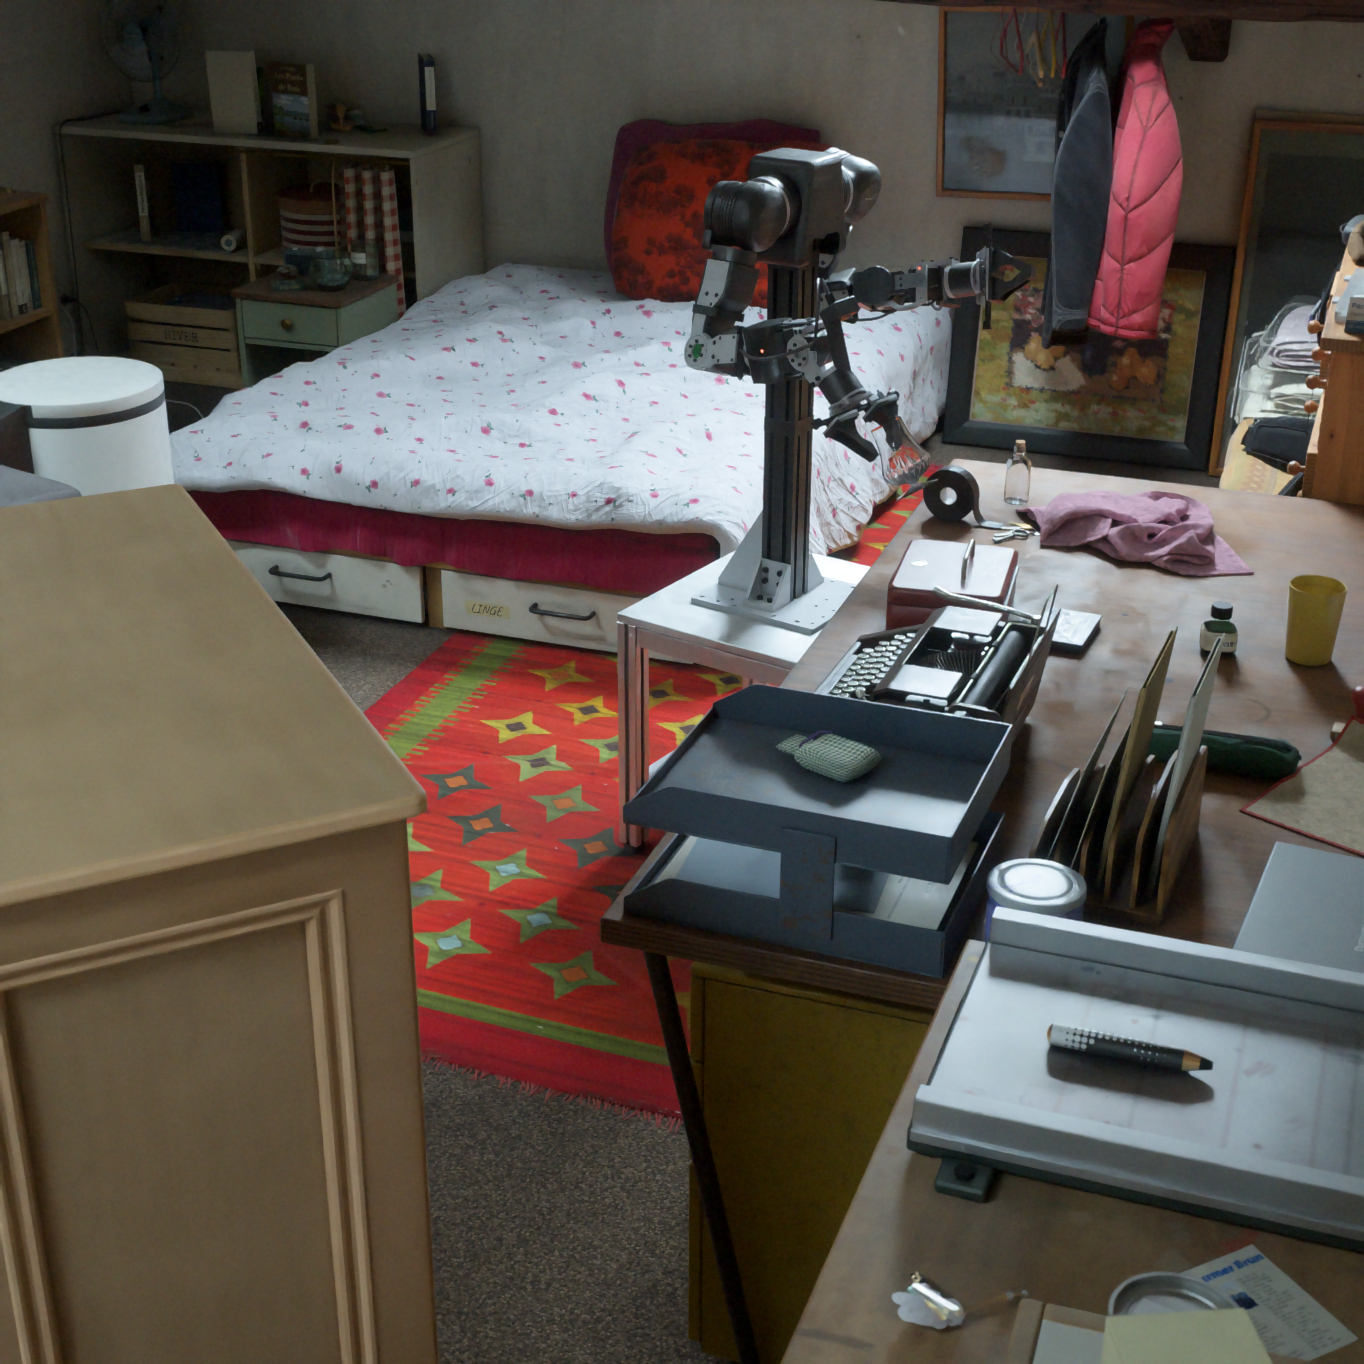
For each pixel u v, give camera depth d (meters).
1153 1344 1.108
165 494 2.139
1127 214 4.863
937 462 5.731
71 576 1.922
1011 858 2.157
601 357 5.054
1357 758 2.373
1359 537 3.063
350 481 4.447
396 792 1.519
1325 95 5.296
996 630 2.540
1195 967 1.697
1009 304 5.759
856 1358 1.339
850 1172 2.228
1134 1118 1.527
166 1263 1.597
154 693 1.680
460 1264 2.654
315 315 5.561
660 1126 2.924
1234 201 5.479
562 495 4.293
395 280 5.778
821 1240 2.280
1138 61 4.868
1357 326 3.155
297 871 1.504
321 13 6.197
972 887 2.019
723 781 2.084
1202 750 2.147
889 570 2.930
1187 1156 1.446
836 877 2.068
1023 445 3.163
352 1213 1.651
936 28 5.575
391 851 1.533
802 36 5.712
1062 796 2.163
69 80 6.223
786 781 2.085
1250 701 2.522
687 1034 3.127
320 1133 1.616
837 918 1.957
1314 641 2.600
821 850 1.930
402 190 6.320
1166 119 4.847
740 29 5.766
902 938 1.939
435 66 6.135
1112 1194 1.480
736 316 3.142
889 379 5.324
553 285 5.881
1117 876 2.075
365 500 4.444
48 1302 1.551
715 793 1.955
